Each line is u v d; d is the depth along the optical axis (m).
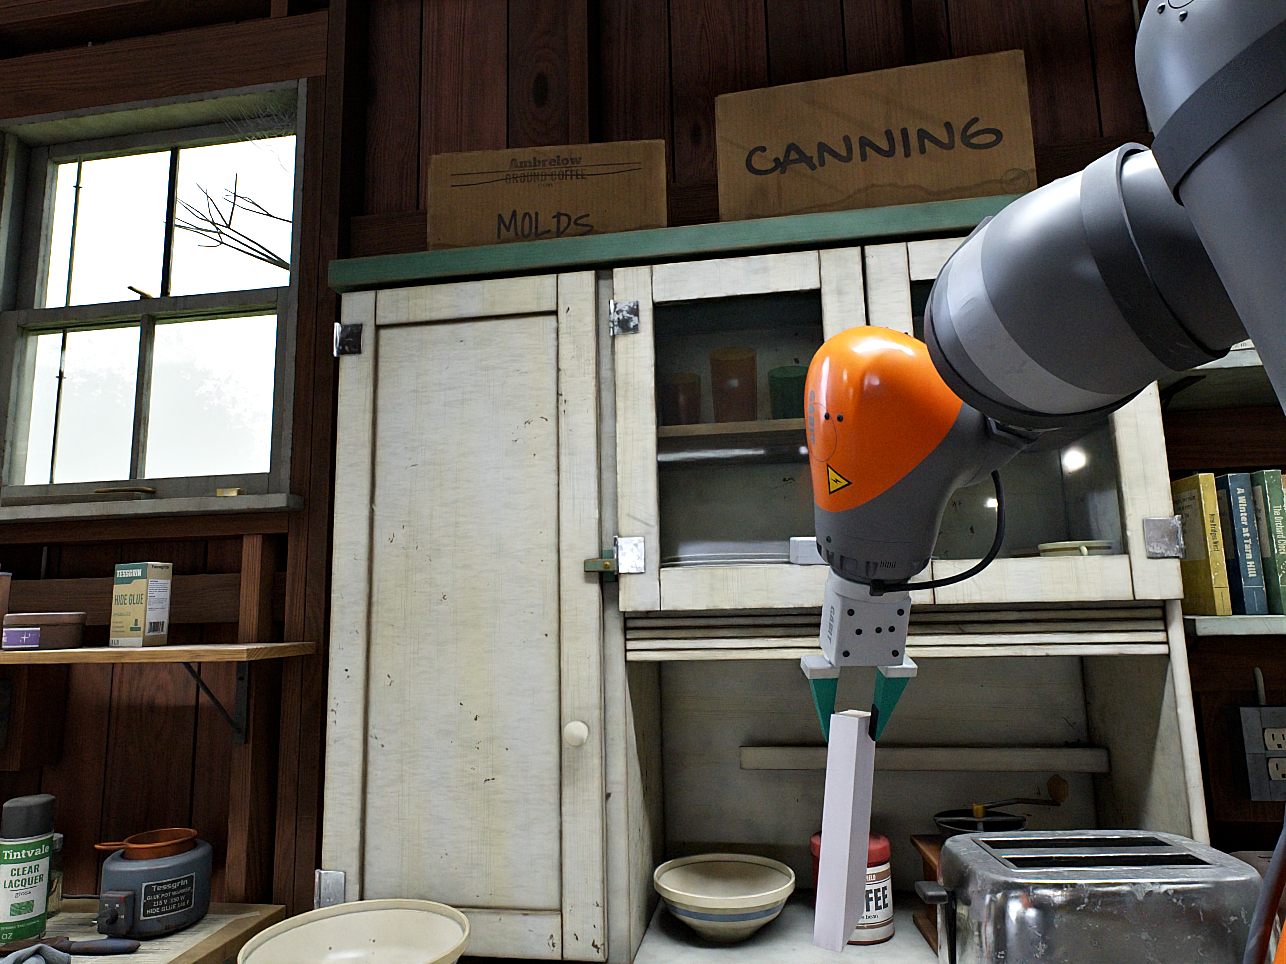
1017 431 0.645
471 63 1.655
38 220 1.754
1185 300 0.421
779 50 1.549
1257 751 1.128
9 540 1.562
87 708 1.585
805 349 1.350
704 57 1.572
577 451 1.064
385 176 1.649
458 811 1.027
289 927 0.924
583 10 1.526
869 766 0.798
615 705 1.026
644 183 1.153
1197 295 0.418
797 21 1.552
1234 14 0.289
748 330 1.371
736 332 1.373
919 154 1.072
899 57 1.507
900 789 1.227
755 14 1.568
